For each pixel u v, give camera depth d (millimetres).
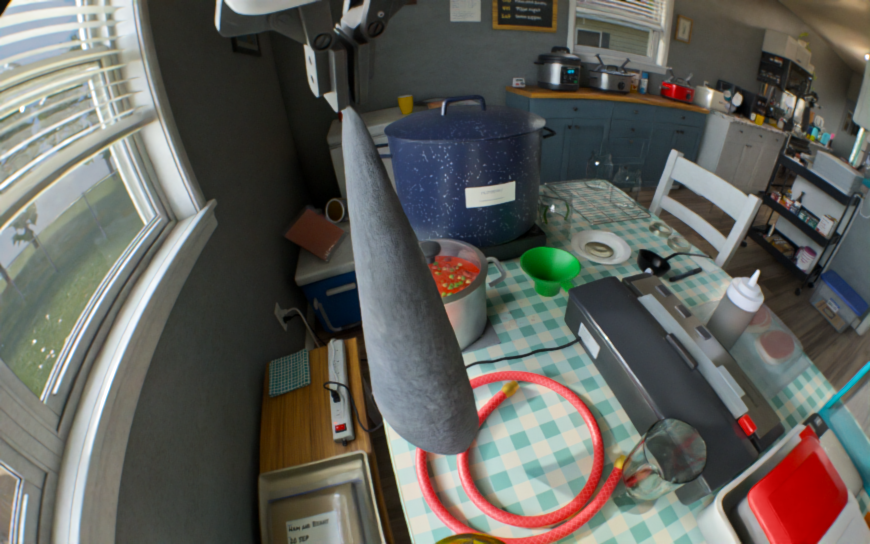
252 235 1076
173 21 378
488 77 2013
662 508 395
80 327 302
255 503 664
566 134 2117
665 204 1055
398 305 225
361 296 232
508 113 604
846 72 2326
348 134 155
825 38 1804
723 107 2326
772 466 408
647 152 2415
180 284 570
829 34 1595
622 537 374
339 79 120
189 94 575
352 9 101
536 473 445
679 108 2125
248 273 999
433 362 273
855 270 1503
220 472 572
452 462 458
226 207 869
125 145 409
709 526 338
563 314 655
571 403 513
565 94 1861
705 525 347
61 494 165
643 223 914
